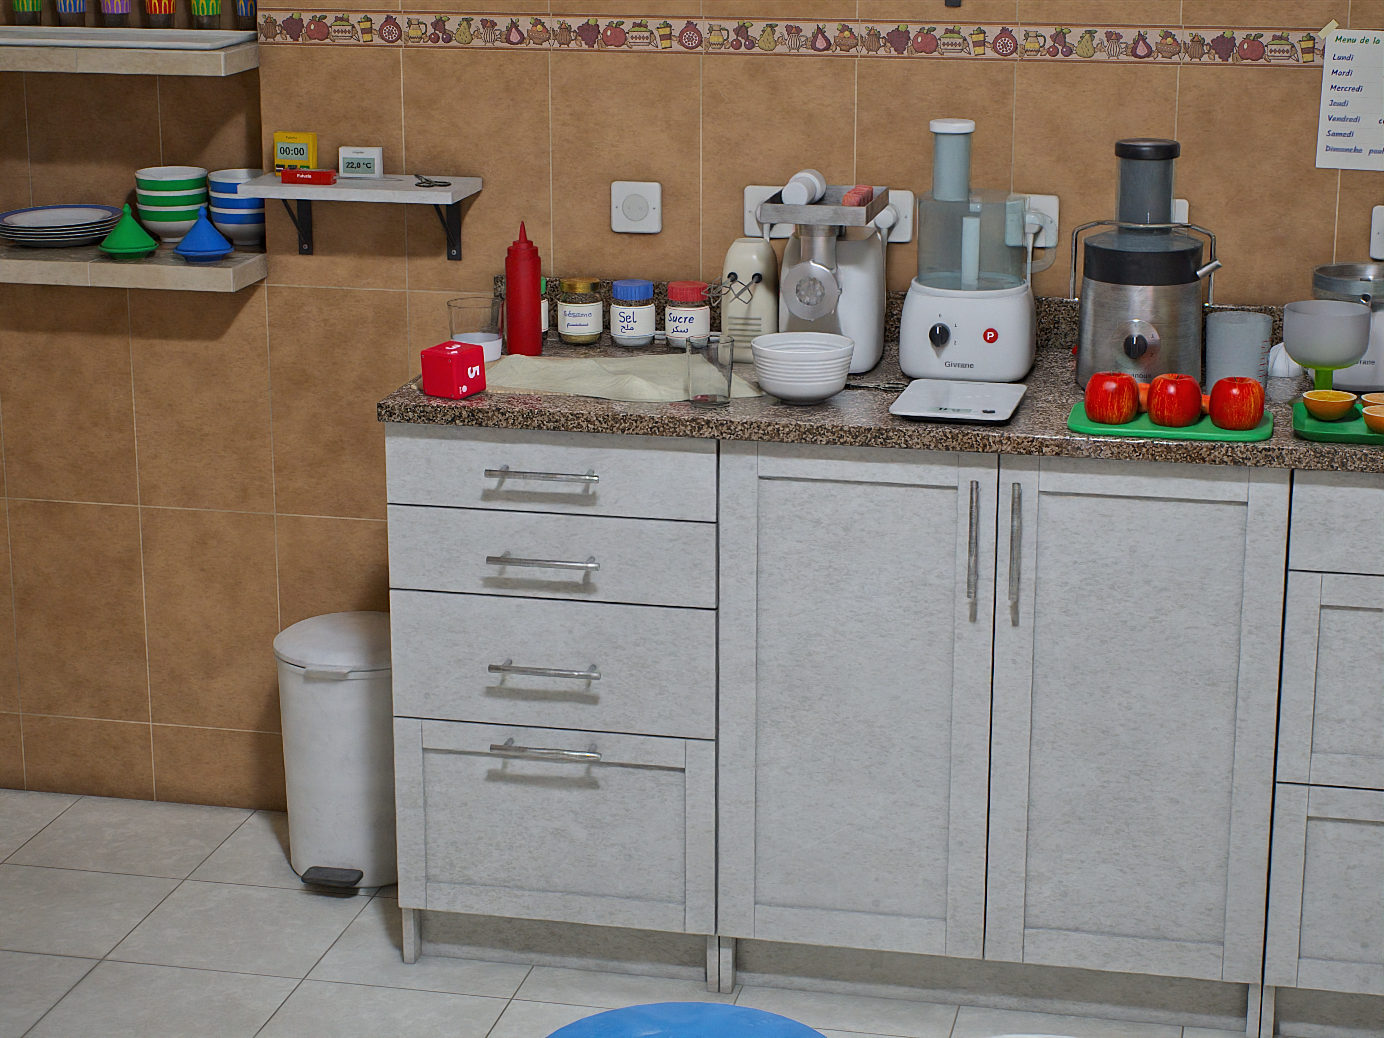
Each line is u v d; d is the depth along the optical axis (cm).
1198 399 378.6
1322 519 376.6
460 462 401.6
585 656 405.1
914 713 397.2
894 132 435.3
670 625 401.0
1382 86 417.4
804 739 401.9
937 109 432.9
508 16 443.9
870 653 396.3
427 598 408.2
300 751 451.8
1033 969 408.4
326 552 474.8
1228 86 422.5
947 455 385.7
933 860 402.3
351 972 423.6
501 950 426.6
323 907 447.9
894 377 415.5
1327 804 386.6
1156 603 385.4
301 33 452.1
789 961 416.5
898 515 390.2
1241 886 392.4
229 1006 411.9
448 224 454.6
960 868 400.9
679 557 398.0
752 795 405.0
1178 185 427.9
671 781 408.1
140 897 451.9
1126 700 389.9
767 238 440.5
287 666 448.8
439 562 406.3
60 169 485.8
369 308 461.8
